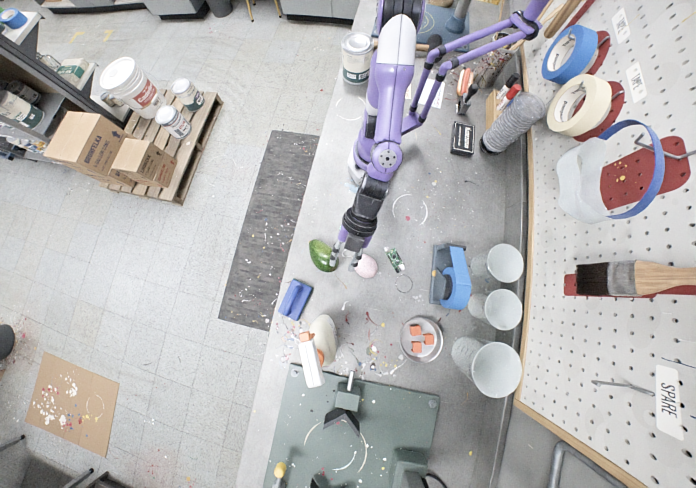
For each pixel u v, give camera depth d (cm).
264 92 185.0
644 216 28.1
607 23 35.9
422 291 62.3
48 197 174.1
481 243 64.5
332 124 74.4
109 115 160.0
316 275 64.3
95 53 211.8
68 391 138.8
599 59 37.5
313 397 56.5
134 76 139.7
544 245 48.1
